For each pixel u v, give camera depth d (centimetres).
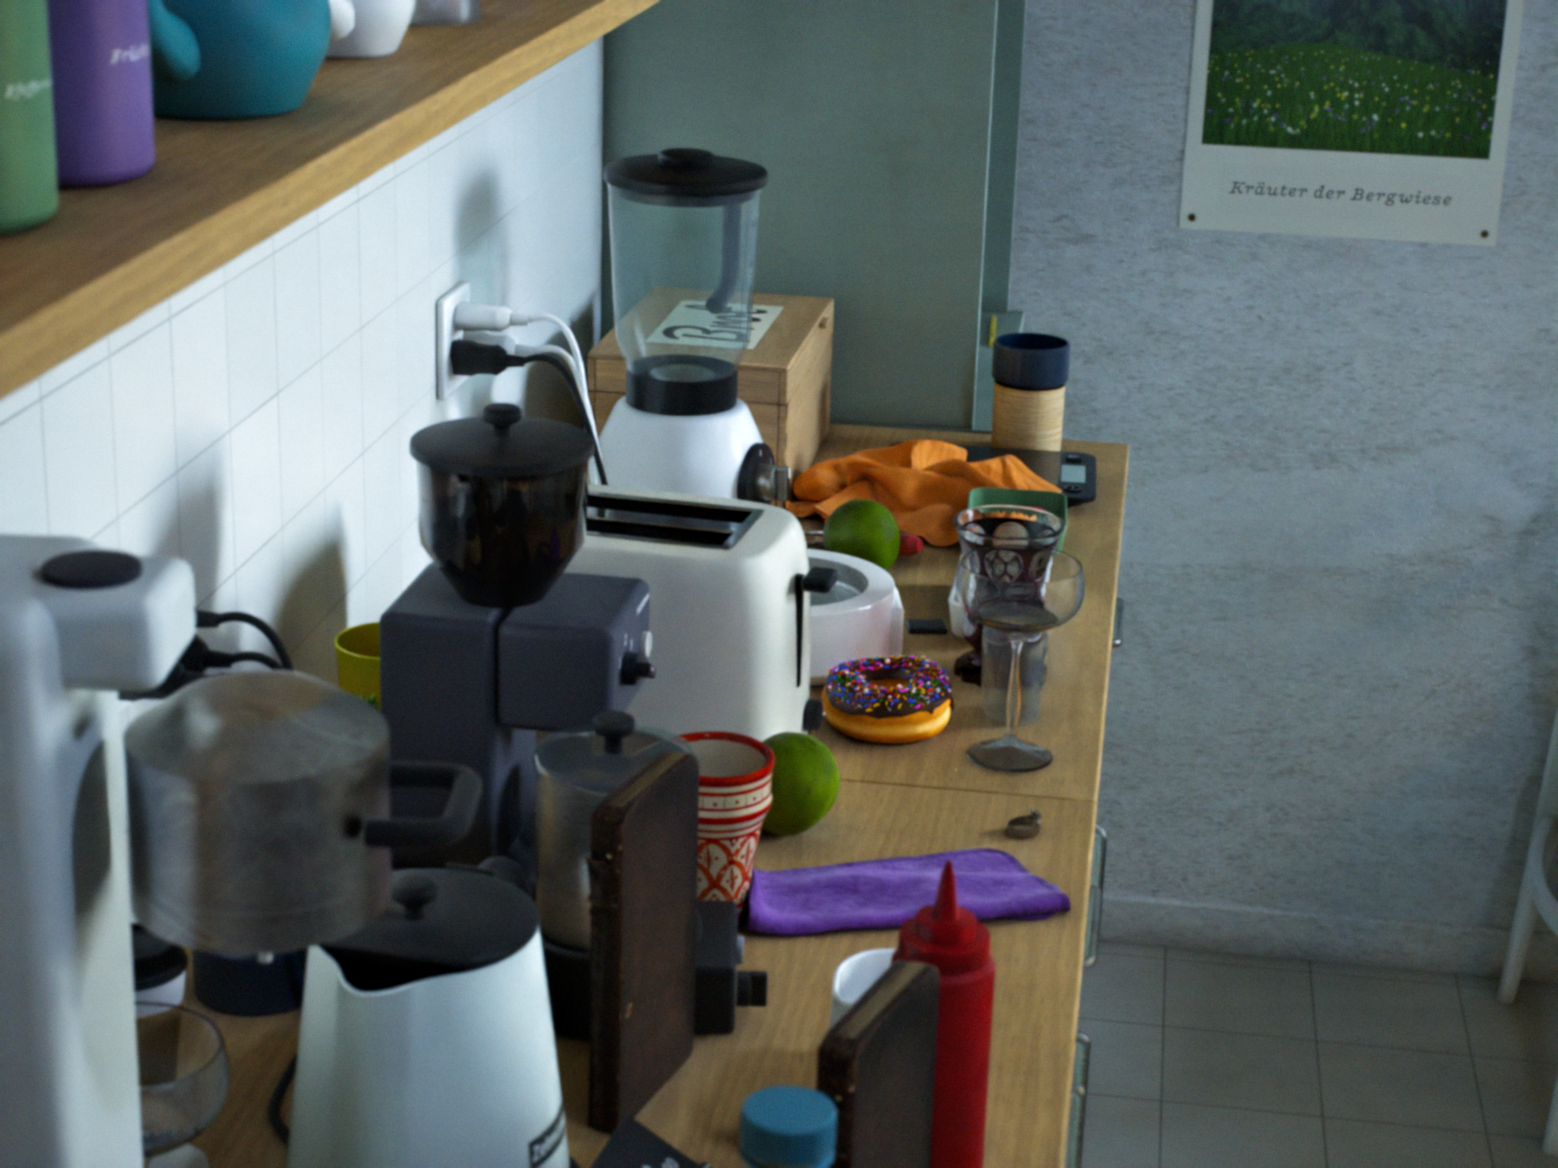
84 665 107.1
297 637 198.7
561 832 161.2
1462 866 370.9
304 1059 136.7
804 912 180.5
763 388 263.2
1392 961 375.6
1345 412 353.3
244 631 186.7
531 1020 136.3
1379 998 367.0
